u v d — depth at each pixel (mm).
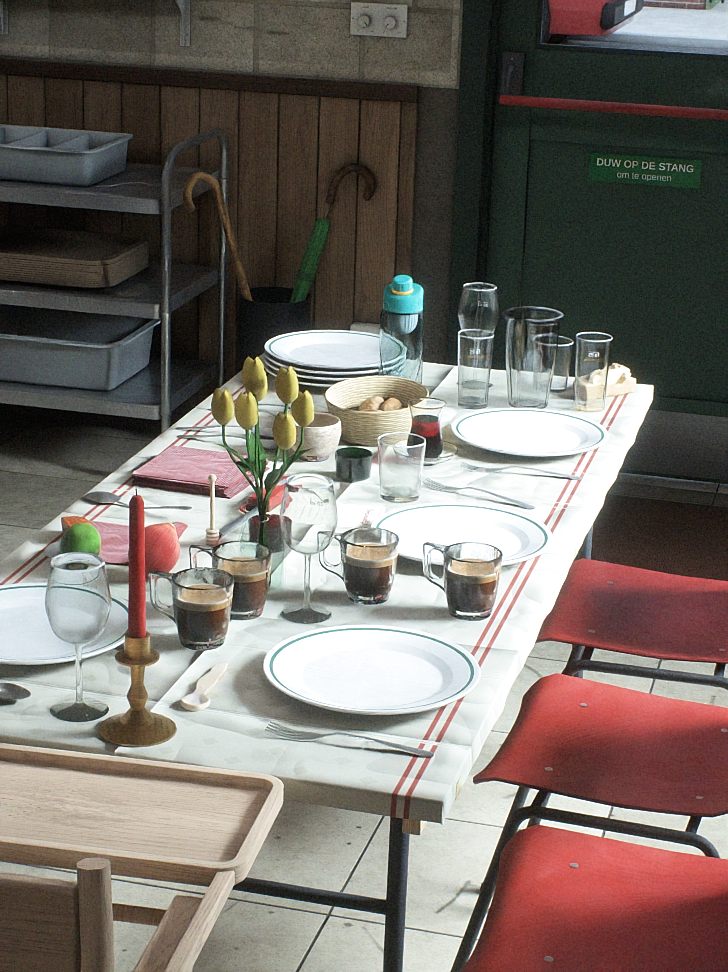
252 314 5584
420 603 2816
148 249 5720
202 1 5620
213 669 2568
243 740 2391
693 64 5392
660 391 5693
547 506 3222
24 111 5841
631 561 5113
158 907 3466
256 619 2743
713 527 5374
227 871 2095
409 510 3119
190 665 2592
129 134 5648
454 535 3056
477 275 5659
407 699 2494
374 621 2750
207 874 2095
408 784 2298
